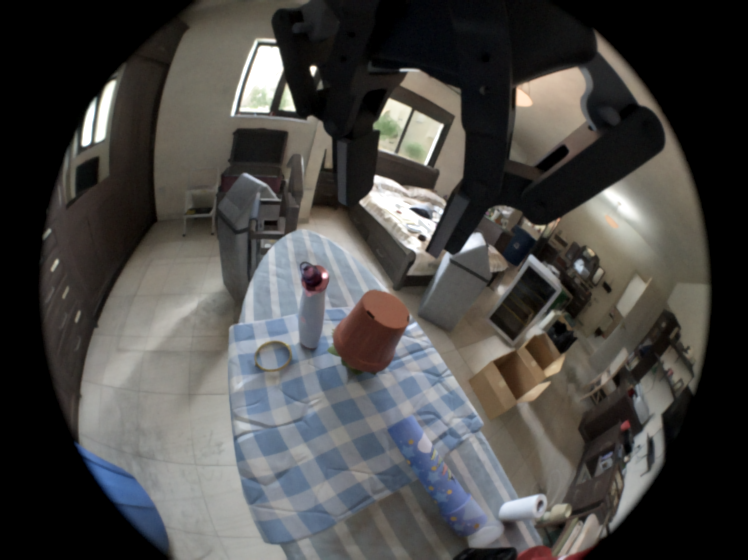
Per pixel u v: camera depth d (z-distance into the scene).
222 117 1.356
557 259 3.723
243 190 1.010
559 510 0.435
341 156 0.079
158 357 0.797
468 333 1.990
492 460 0.259
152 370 0.718
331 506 0.166
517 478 0.885
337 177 0.096
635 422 0.583
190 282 1.307
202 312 1.186
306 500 0.163
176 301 1.131
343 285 0.496
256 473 0.165
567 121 1.336
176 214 1.758
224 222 1.024
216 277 1.460
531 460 1.008
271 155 1.914
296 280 0.456
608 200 2.272
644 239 1.687
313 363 0.325
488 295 2.771
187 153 1.395
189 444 0.579
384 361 0.308
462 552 0.113
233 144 1.594
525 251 4.266
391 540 0.138
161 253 1.350
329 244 0.611
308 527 0.132
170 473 0.387
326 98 0.062
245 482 0.153
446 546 0.129
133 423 0.420
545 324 2.587
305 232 0.622
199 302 1.228
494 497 0.199
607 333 3.991
